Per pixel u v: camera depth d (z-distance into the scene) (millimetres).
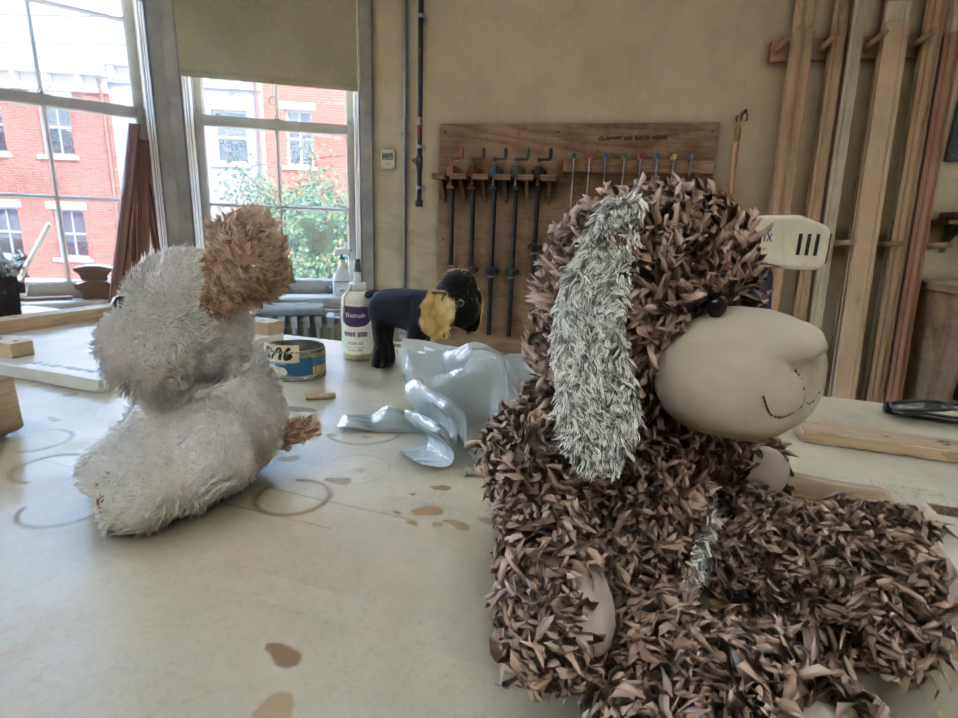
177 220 2894
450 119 2921
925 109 2390
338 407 682
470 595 346
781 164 2505
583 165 2735
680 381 242
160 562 369
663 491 286
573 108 2782
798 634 323
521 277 3013
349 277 3151
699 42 2603
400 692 273
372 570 367
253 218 377
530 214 2926
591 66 2722
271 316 2915
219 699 266
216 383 439
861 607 275
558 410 235
